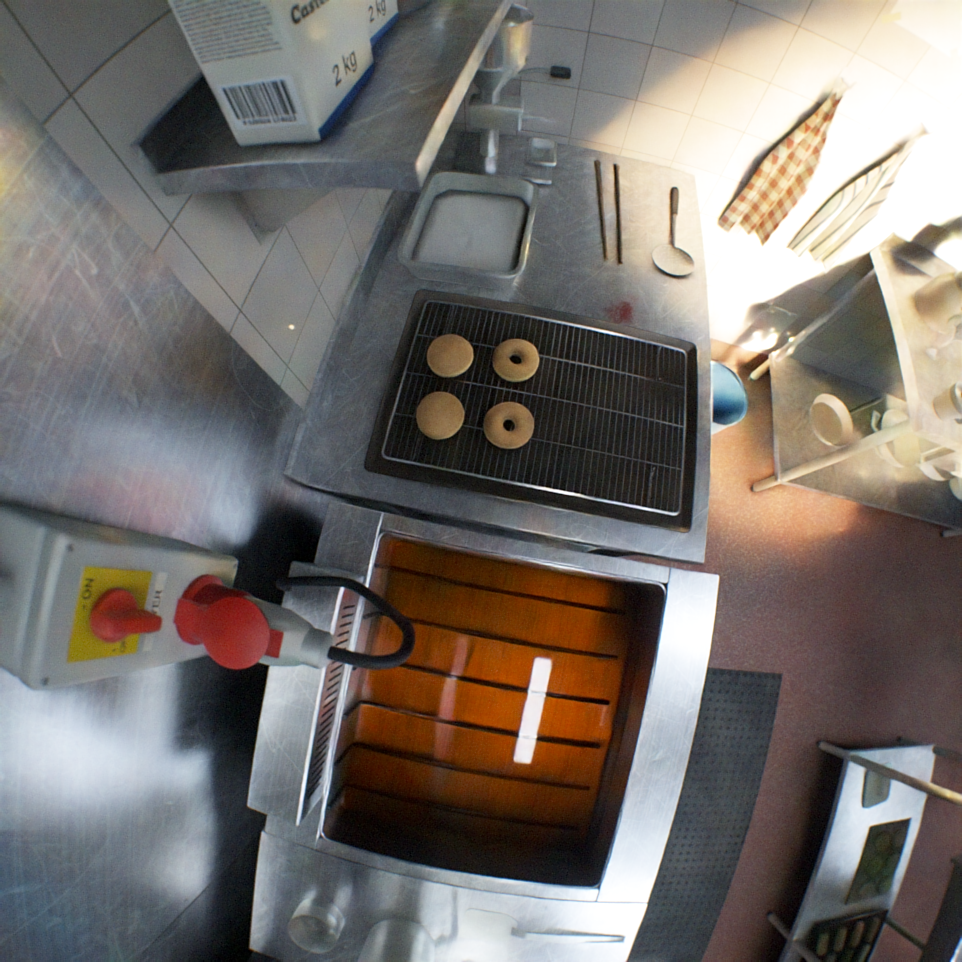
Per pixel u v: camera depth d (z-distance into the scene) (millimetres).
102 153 212
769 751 1356
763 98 673
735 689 1422
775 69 595
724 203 1009
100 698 308
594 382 770
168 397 372
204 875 469
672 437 719
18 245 176
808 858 1203
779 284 1230
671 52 649
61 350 237
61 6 119
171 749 420
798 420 1477
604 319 808
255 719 655
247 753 628
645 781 571
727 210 1017
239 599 317
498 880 532
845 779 1114
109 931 254
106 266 256
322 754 554
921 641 1426
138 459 346
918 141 553
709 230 1125
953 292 710
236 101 220
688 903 1187
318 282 634
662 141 886
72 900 220
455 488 706
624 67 718
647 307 816
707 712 1405
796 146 739
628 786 570
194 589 331
